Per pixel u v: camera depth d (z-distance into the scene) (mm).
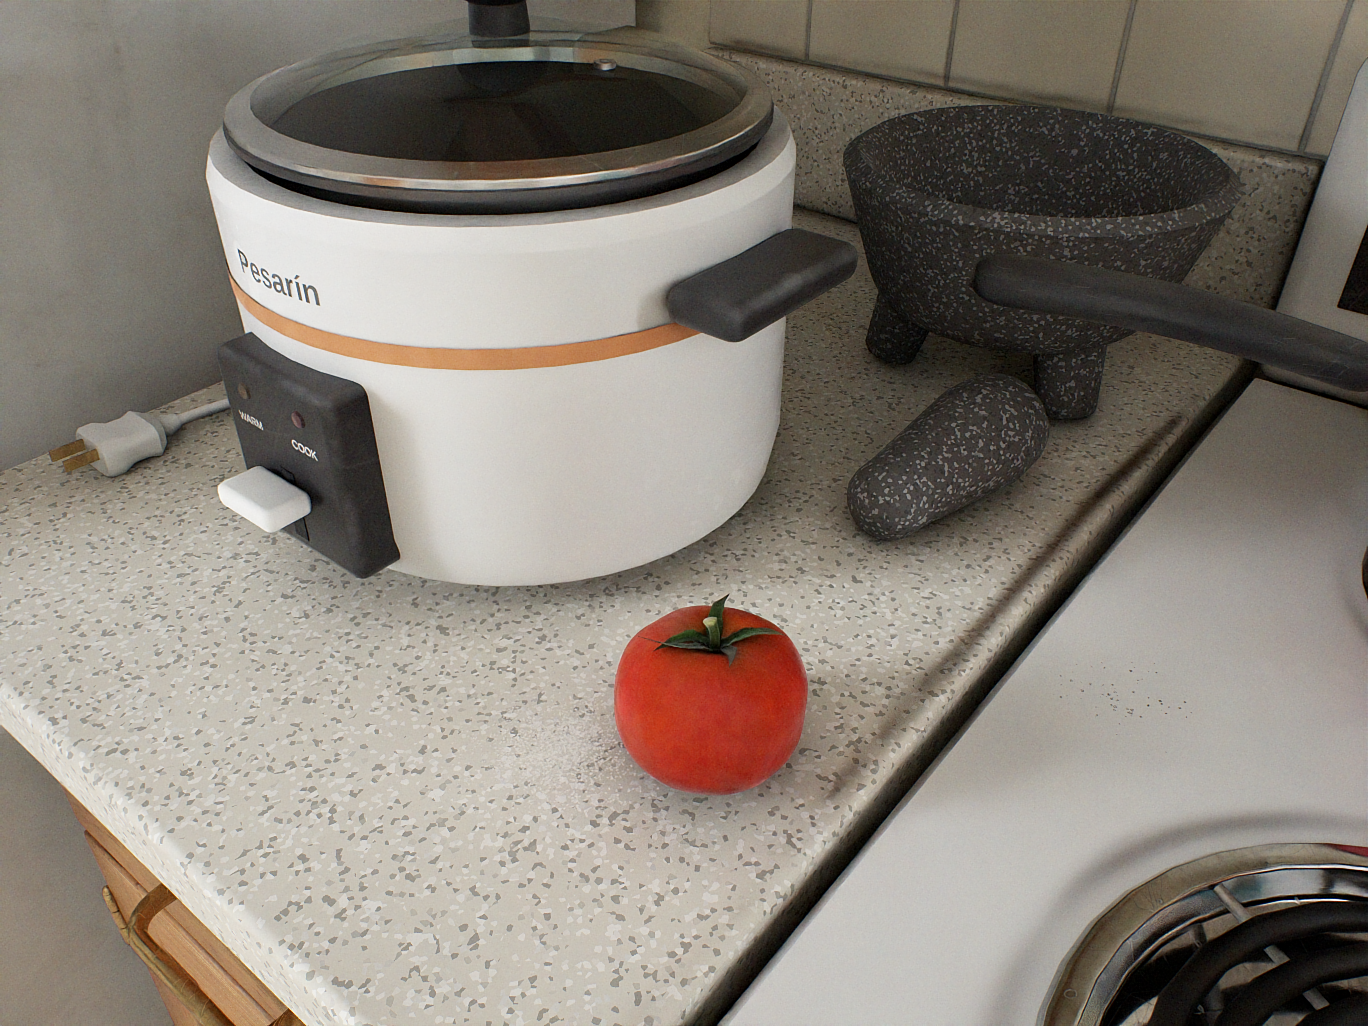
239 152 395
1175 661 442
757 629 368
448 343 381
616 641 442
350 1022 314
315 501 427
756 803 376
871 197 539
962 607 461
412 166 364
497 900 345
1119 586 480
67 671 428
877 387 614
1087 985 325
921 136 626
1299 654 446
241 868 354
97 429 536
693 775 354
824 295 713
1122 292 418
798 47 795
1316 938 355
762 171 409
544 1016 314
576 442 409
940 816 378
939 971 331
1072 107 693
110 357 618
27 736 424
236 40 608
